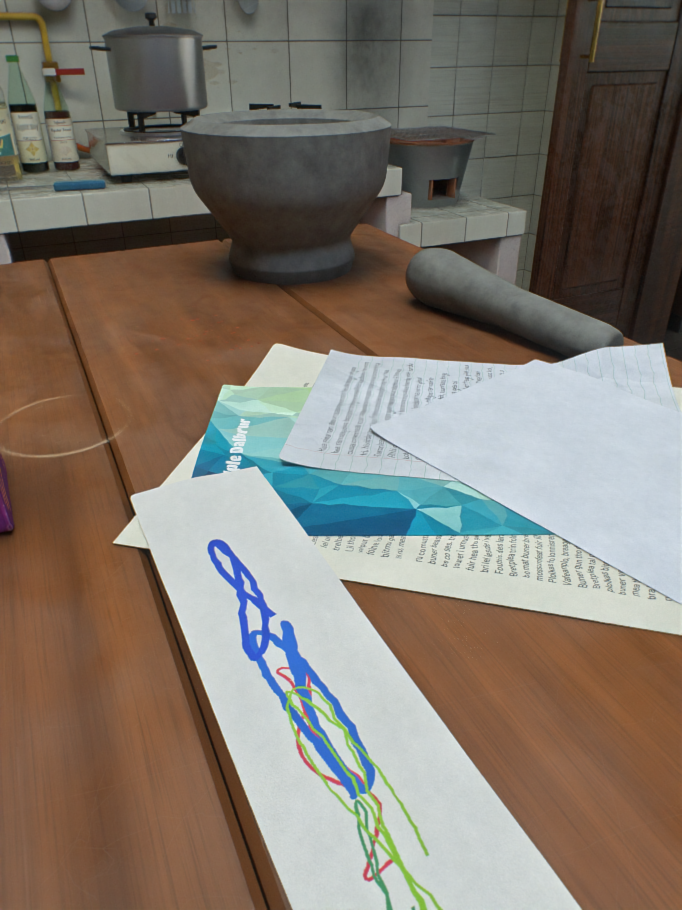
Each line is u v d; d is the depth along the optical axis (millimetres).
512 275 2178
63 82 1951
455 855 175
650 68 2005
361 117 612
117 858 176
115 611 254
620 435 360
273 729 208
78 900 167
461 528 293
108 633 244
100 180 1596
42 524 301
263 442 358
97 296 579
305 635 241
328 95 2270
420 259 529
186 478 330
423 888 168
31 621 250
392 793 190
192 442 362
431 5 2274
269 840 179
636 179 2176
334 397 401
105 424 385
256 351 471
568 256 2206
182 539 286
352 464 337
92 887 170
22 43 1871
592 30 1872
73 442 363
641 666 229
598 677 225
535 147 2692
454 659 232
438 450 347
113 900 167
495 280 489
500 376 425
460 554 279
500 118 2572
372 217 1978
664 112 2098
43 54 1902
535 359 454
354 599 258
